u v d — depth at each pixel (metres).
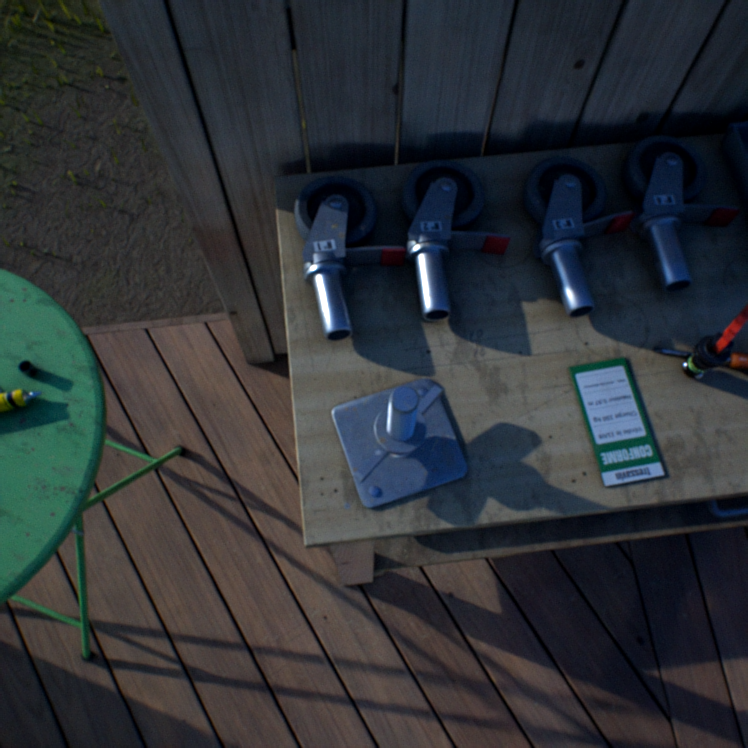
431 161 1.119
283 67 0.995
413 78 1.043
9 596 1.010
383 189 1.153
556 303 1.080
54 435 1.081
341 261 1.055
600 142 1.229
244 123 1.086
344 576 1.529
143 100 1.013
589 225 1.079
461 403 1.023
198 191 1.214
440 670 1.639
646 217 1.082
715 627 1.675
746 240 1.121
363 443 0.996
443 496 0.975
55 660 1.643
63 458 1.069
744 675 1.638
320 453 0.996
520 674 1.636
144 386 1.883
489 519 0.964
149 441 1.830
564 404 1.023
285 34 0.944
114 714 1.603
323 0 0.903
